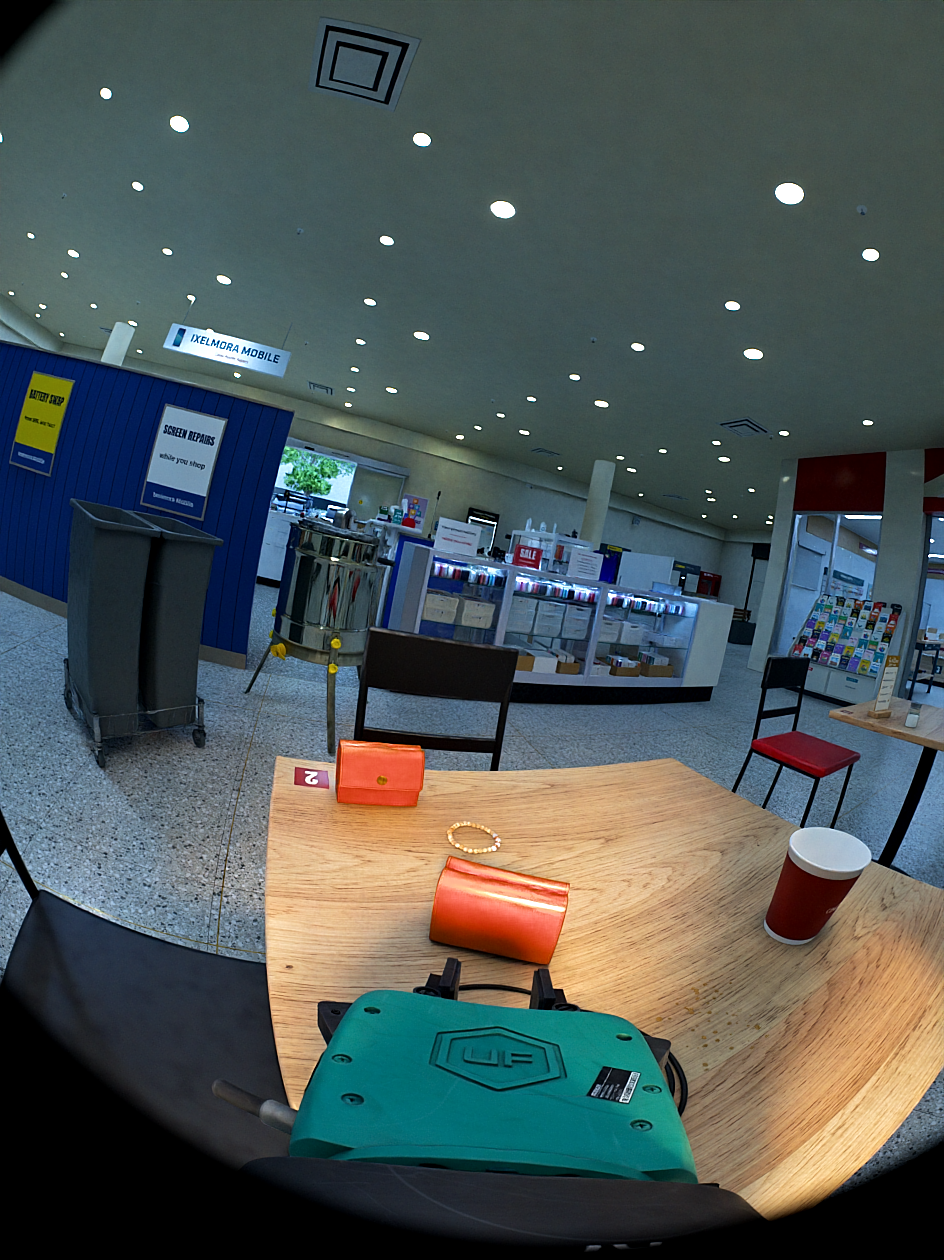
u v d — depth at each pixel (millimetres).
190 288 3948
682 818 549
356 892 283
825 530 7226
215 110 1444
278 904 228
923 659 6696
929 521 4601
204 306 4479
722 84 1358
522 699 3157
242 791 1151
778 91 1286
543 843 446
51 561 1519
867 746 2930
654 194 2299
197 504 2071
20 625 1144
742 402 5118
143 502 1887
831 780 2247
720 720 3480
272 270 3666
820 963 229
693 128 1701
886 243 1989
